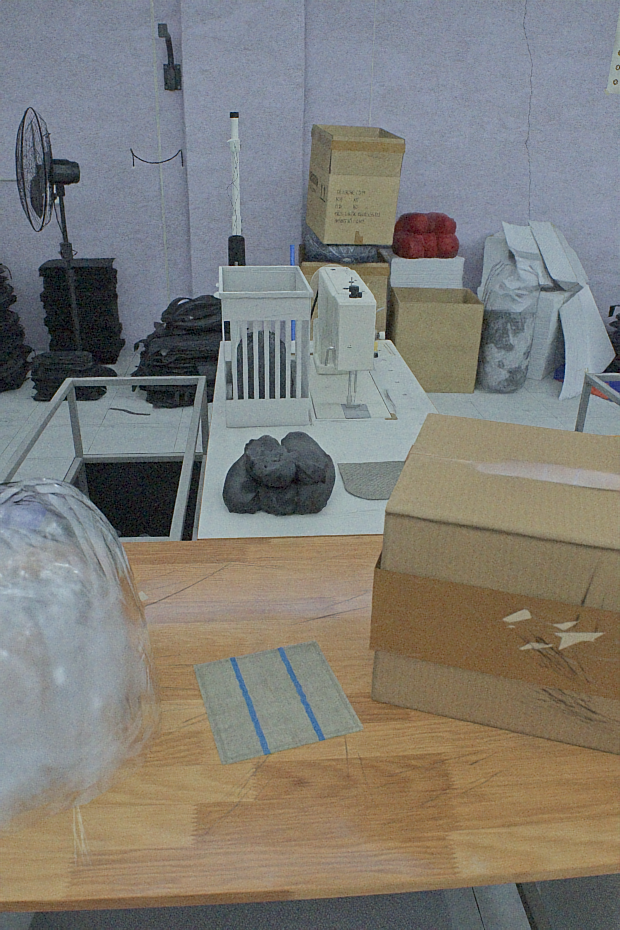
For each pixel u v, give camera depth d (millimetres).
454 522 716
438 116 4278
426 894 1100
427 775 756
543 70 4201
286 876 648
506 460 844
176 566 1110
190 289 4630
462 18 4046
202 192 4260
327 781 747
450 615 762
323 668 905
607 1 4053
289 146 4183
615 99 4301
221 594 1046
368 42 4069
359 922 1012
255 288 1777
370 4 3982
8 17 3863
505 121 4317
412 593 765
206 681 880
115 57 4002
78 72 4020
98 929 1051
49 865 651
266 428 1619
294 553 1150
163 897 629
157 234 4460
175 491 2168
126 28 3940
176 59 4033
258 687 871
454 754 782
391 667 823
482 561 727
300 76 4019
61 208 3781
